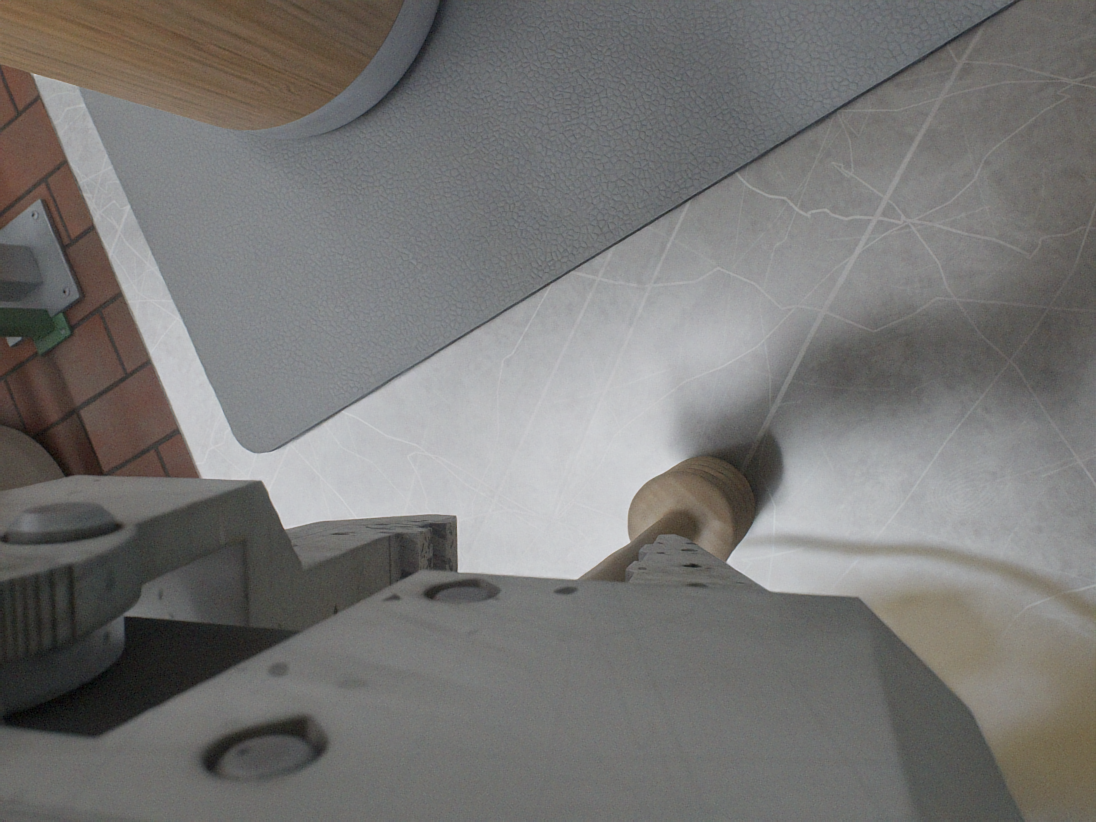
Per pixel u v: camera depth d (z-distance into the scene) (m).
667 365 0.188
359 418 0.216
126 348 1.418
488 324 0.203
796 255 0.178
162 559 0.058
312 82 0.181
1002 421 0.166
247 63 0.165
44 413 1.489
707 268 0.184
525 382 0.200
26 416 1.505
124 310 1.414
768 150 0.177
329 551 0.091
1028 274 0.163
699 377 0.186
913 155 0.169
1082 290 0.160
